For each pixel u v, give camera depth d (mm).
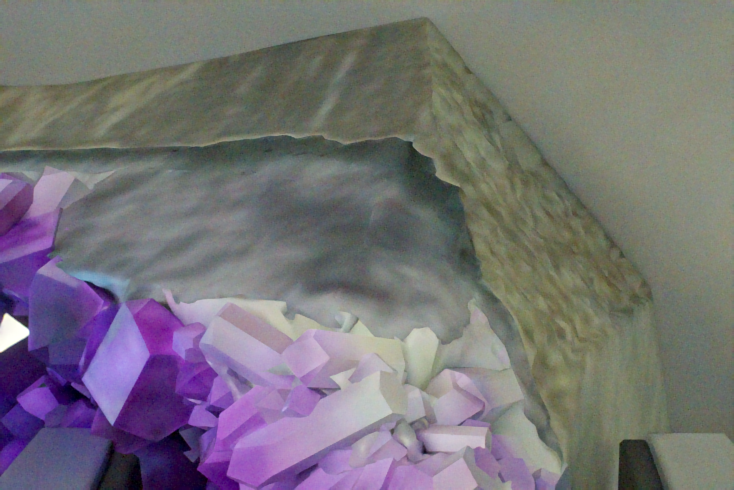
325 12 168
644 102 166
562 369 132
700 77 164
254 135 150
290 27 169
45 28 174
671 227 171
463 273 128
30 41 175
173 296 126
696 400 177
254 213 135
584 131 168
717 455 133
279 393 118
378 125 144
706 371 176
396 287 121
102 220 142
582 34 165
